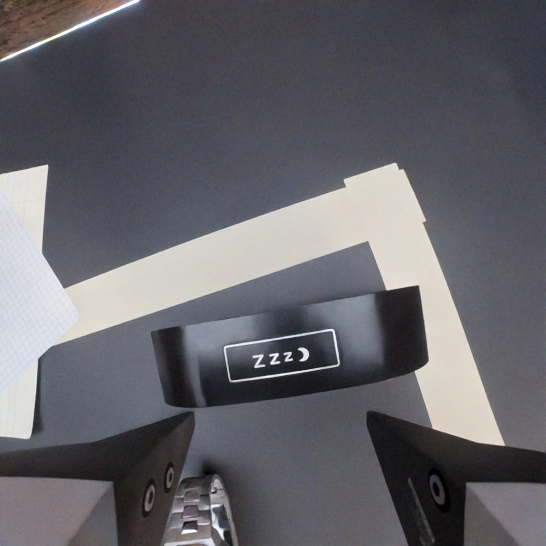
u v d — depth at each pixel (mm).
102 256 210
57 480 51
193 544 134
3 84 248
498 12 199
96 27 243
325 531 168
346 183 195
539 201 178
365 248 189
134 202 213
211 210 204
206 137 213
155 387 193
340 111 203
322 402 179
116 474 57
